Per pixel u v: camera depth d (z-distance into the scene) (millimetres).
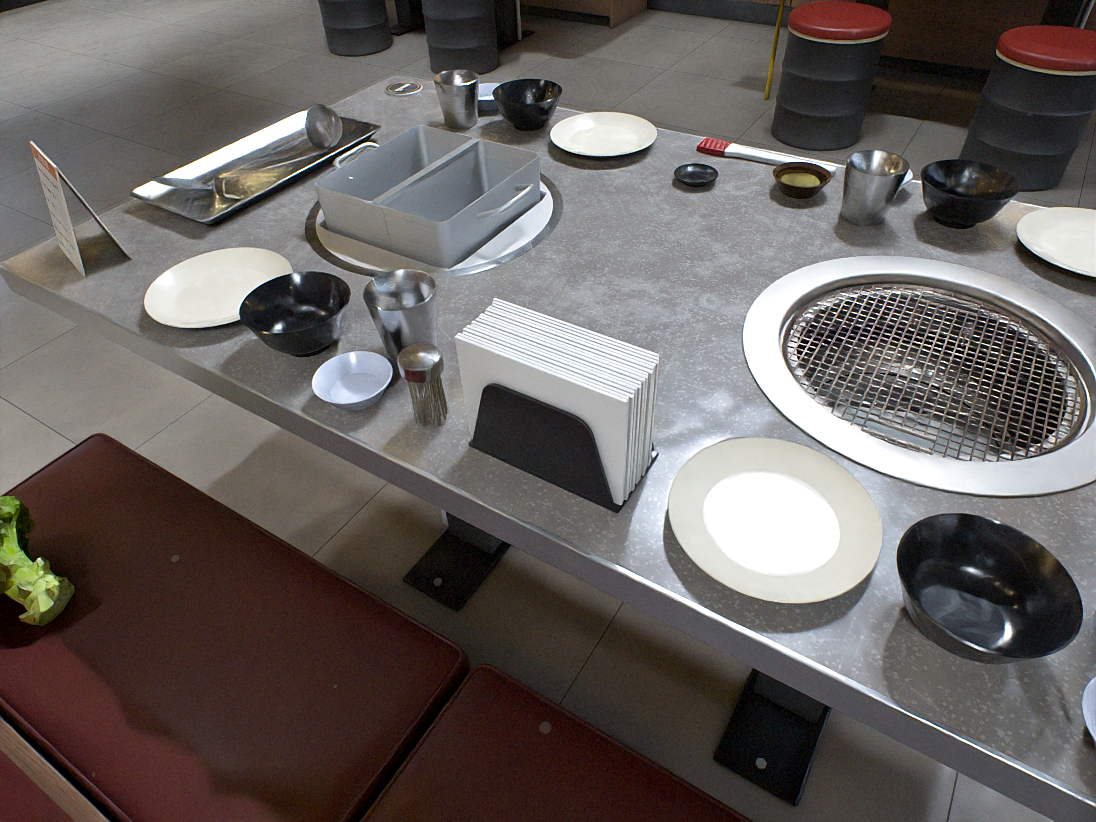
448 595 1403
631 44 3809
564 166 1107
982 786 1134
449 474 656
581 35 3947
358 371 753
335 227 987
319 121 1165
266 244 965
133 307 867
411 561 1477
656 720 1225
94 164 2933
